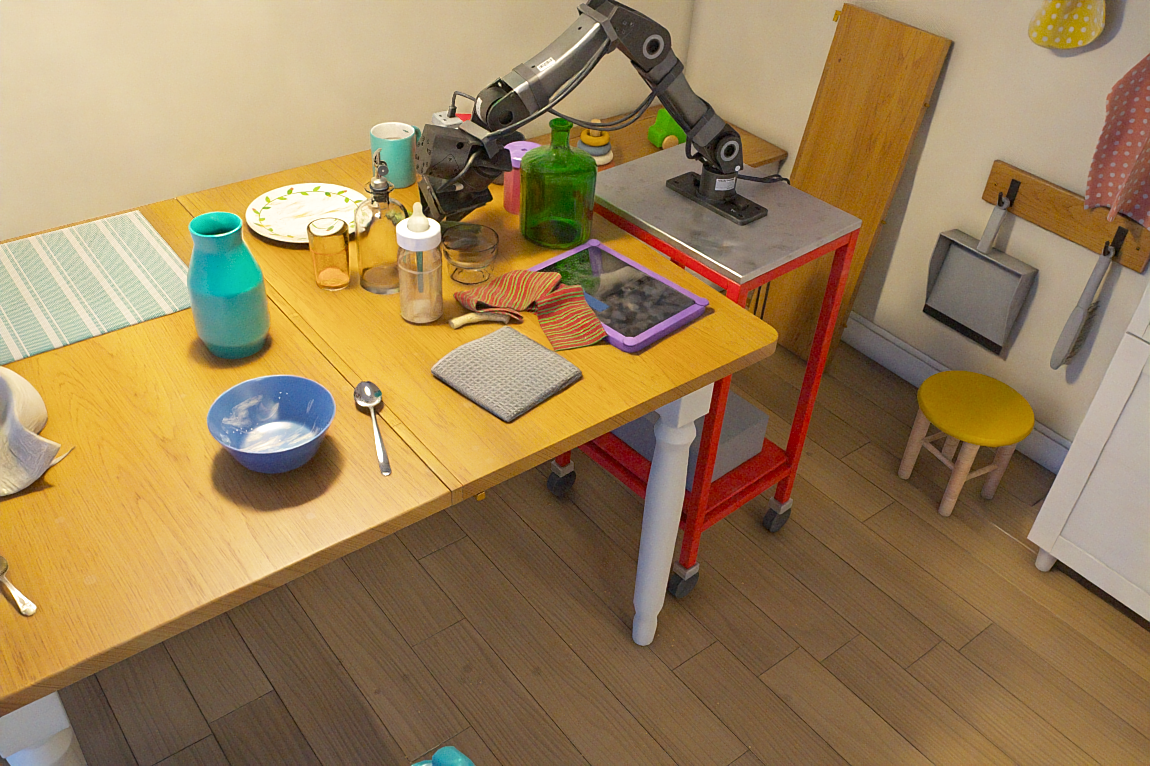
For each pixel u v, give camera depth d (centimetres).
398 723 182.3
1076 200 218.9
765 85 280.0
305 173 185.9
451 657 194.4
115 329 143.7
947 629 207.0
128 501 117.5
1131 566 199.1
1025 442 251.3
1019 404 227.2
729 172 174.3
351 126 241.6
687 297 156.8
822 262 267.2
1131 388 185.7
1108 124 201.3
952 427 219.1
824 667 197.9
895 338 273.7
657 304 154.7
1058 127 218.4
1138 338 181.7
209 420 119.9
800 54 266.8
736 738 184.0
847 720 188.4
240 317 135.6
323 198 176.9
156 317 146.8
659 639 200.7
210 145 222.0
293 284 156.1
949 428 219.3
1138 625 210.8
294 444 125.5
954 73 233.5
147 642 103.9
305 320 148.6
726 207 177.6
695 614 206.3
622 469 209.8
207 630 195.9
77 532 113.2
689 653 198.5
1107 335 225.9
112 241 162.6
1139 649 205.8
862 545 224.6
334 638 196.3
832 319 191.1
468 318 149.6
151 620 104.2
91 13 193.2
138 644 103.3
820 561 220.1
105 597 106.2
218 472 122.2
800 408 205.1
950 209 246.9
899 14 239.5
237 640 194.5
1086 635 207.9
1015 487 243.0
